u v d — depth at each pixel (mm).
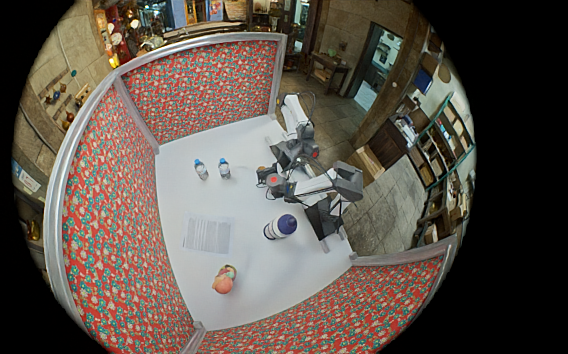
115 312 105
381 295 164
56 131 283
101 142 352
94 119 313
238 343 239
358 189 332
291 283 519
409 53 479
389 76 963
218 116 969
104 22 904
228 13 6115
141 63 445
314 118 2419
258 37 554
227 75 734
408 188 1589
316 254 592
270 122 1078
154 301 280
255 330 321
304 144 665
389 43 2039
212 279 536
